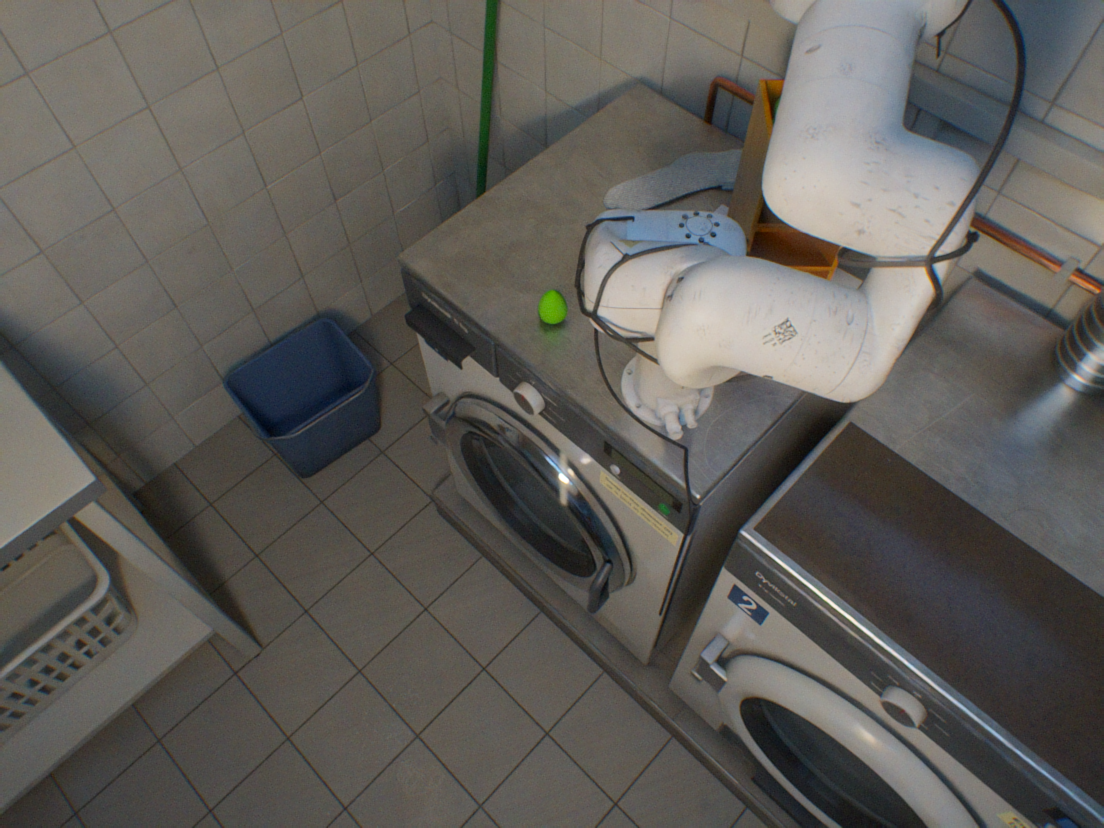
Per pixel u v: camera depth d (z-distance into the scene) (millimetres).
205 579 2016
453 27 1876
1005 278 1261
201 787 1770
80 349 1753
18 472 1159
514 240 1282
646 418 1099
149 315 1833
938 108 1125
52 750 1604
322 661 1907
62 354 1728
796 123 547
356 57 1825
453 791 1759
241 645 1822
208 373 2077
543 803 1744
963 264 1299
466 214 1312
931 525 1021
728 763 1669
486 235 1288
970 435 1089
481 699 1858
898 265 560
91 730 1623
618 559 1348
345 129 1925
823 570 993
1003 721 900
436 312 1290
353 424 2102
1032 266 1215
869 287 613
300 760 1796
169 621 1735
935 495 1042
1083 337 1075
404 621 1954
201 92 1601
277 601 1984
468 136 2134
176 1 1460
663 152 1381
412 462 2178
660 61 1487
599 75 1630
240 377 2042
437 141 2183
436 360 1454
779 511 1034
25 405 1218
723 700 1354
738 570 1092
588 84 1668
